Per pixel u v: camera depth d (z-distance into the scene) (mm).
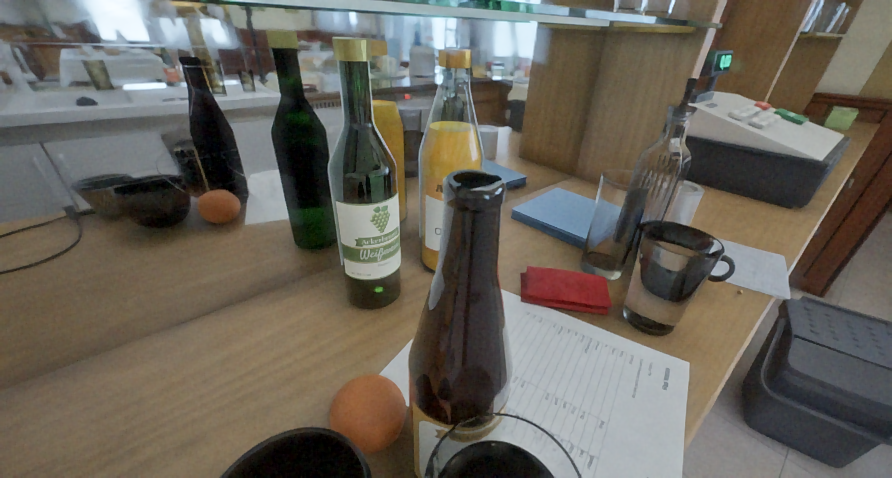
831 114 1515
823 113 1774
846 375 1078
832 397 1095
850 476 1186
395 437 296
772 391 1193
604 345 423
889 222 2871
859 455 1150
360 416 284
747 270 564
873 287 2102
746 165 818
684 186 677
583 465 305
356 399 295
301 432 250
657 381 381
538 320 456
